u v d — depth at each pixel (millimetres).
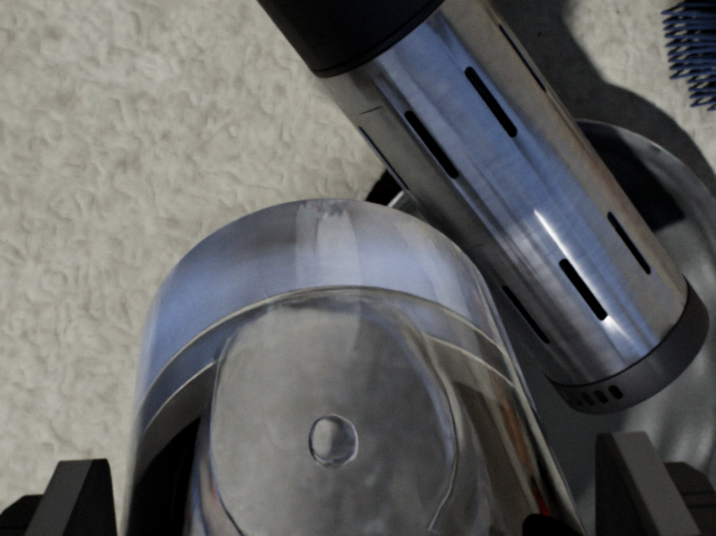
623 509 192
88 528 194
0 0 434
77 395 467
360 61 412
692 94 576
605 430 580
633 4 554
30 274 453
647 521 180
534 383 557
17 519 199
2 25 436
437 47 411
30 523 189
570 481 575
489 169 426
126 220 466
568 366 463
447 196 434
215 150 477
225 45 473
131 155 463
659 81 566
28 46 441
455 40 413
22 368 456
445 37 411
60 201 454
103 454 475
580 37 544
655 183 539
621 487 193
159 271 474
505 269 445
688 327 462
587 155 444
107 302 467
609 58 552
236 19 473
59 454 467
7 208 446
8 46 438
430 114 418
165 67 464
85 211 458
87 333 465
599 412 471
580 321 450
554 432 566
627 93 559
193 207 477
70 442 469
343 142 501
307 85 490
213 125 475
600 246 443
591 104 551
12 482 461
